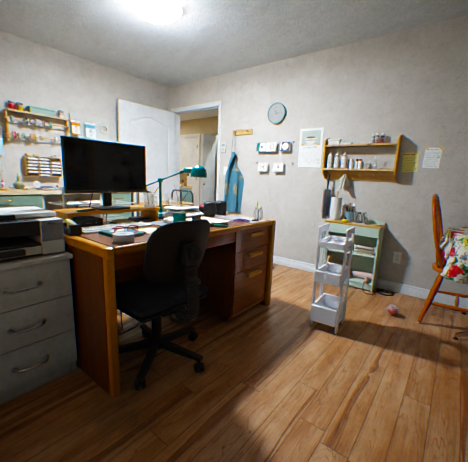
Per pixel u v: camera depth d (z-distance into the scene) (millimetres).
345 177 2985
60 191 2983
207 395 1416
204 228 1468
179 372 1575
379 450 1158
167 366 1620
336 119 3041
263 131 3597
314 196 3299
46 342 1388
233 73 3760
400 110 2678
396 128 2716
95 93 3693
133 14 2507
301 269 3500
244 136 3779
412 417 1330
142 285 1639
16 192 2689
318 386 1509
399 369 1673
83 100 3593
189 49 3153
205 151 6605
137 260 1389
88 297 1389
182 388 1455
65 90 3421
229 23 2589
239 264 2066
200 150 7027
